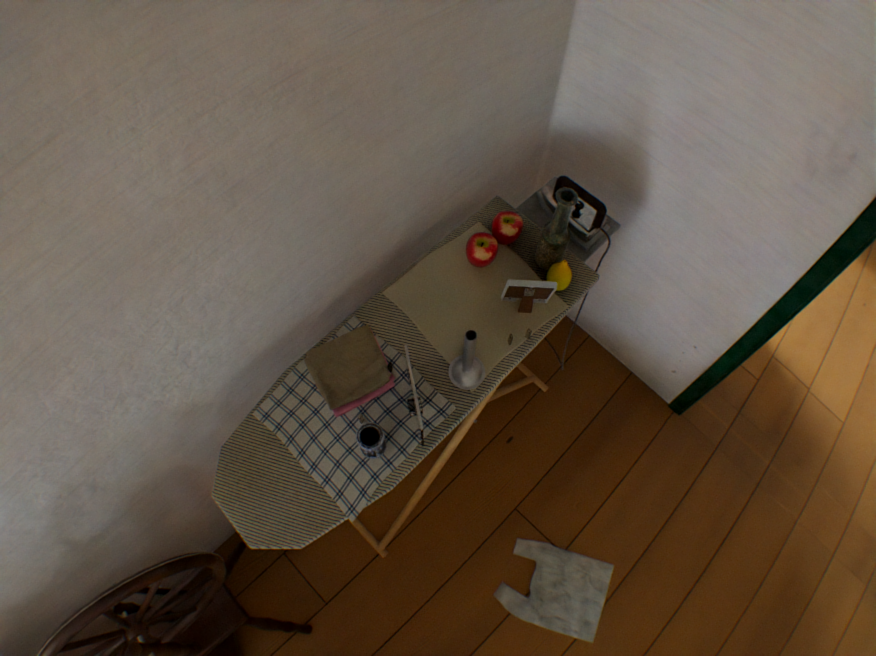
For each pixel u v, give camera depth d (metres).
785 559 1.726
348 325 1.193
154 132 0.620
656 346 1.868
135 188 0.651
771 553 1.739
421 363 1.157
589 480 1.880
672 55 1.102
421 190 1.252
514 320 1.214
